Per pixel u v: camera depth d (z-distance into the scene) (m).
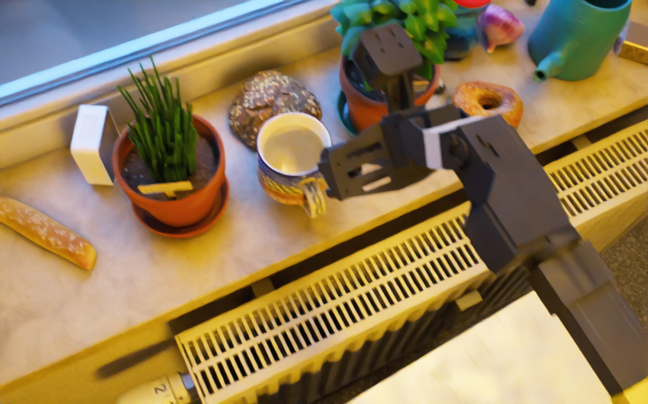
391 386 0.875
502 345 0.908
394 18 0.695
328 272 0.888
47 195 0.819
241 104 0.855
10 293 0.763
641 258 1.533
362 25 0.720
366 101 0.776
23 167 0.834
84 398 0.986
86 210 0.814
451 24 0.719
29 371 0.727
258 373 0.824
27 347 0.738
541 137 0.900
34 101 0.781
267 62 0.902
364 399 0.865
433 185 0.858
